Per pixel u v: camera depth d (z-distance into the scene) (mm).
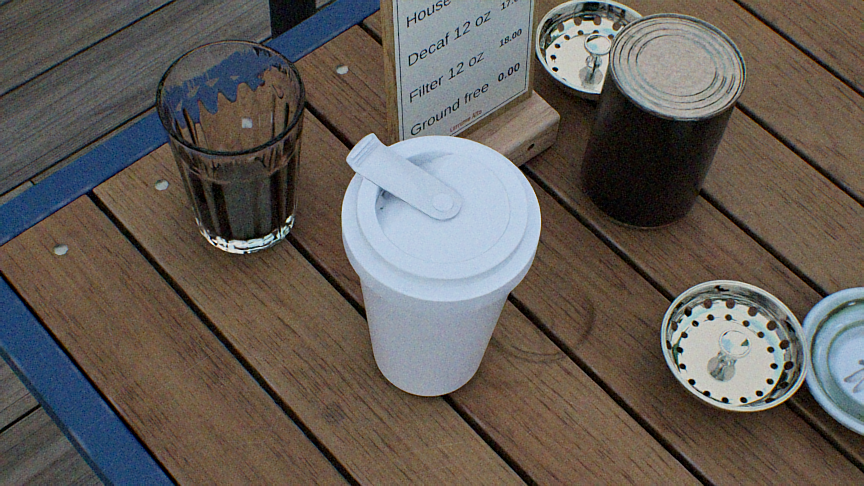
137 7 1826
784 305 696
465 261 566
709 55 688
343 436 675
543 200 766
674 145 683
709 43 693
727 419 691
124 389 684
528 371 702
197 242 738
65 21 1804
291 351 701
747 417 693
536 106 766
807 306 734
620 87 670
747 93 820
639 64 682
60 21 1804
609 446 679
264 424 677
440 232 575
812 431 690
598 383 709
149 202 751
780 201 774
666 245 752
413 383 670
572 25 824
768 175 784
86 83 1745
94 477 1433
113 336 701
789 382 683
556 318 721
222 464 663
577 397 694
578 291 732
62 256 728
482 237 575
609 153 714
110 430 670
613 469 672
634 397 696
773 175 785
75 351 695
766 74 830
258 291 722
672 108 666
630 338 716
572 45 817
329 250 739
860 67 837
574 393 696
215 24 1815
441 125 724
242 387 688
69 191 752
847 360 705
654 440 683
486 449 675
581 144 791
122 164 765
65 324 704
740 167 787
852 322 717
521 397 693
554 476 668
